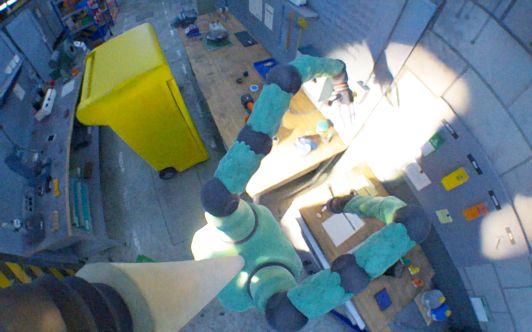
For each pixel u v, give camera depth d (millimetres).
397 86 787
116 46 1137
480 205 508
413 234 351
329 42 1033
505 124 380
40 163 991
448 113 584
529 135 296
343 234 973
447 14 426
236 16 2086
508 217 397
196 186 2006
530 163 306
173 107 1323
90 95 891
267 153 543
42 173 969
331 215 1025
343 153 1409
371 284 844
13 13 1315
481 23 329
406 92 755
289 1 1039
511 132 363
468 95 492
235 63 1649
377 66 821
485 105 438
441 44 509
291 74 494
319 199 1065
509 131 370
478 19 331
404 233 361
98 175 1761
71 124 1308
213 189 495
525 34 207
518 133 337
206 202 490
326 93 1185
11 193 747
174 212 1850
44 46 1428
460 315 637
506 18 240
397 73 740
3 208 615
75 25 2306
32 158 1068
